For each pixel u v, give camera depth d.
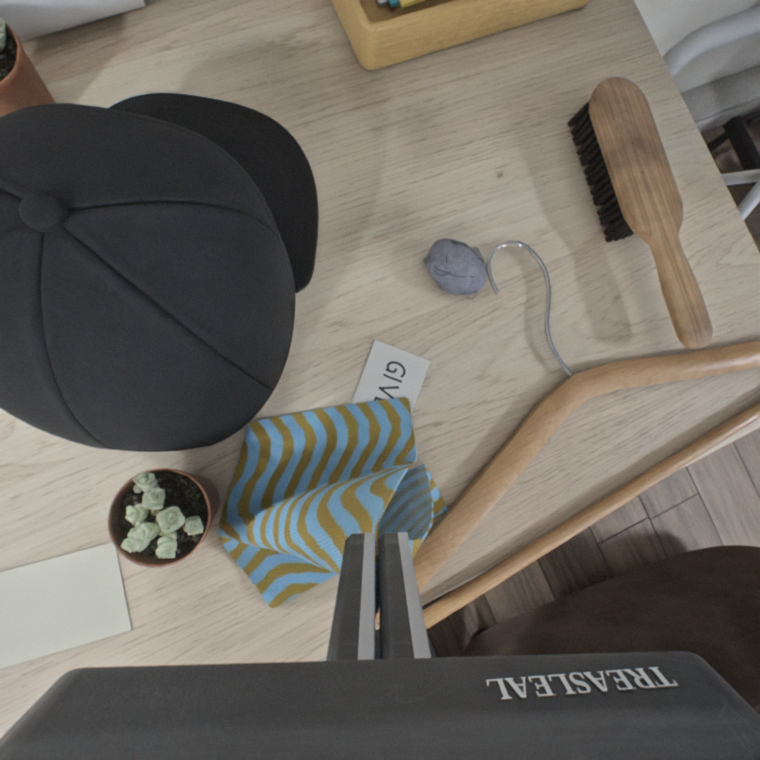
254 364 0.209
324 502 0.188
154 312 0.164
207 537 0.263
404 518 0.201
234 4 0.303
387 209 0.300
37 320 0.156
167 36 0.294
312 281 0.288
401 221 0.301
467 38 0.315
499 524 0.286
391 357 0.288
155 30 0.293
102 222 0.157
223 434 0.249
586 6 0.339
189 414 0.195
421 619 0.079
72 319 0.157
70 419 0.183
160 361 0.171
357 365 0.286
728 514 1.154
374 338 0.289
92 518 0.256
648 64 0.340
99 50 0.287
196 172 0.177
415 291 0.296
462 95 0.317
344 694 0.050
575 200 0.319
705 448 0.297
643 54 0.341
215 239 0.174
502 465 0.276
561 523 0.291
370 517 0.147
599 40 0.337
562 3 0.322
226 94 0.295
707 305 0.323
